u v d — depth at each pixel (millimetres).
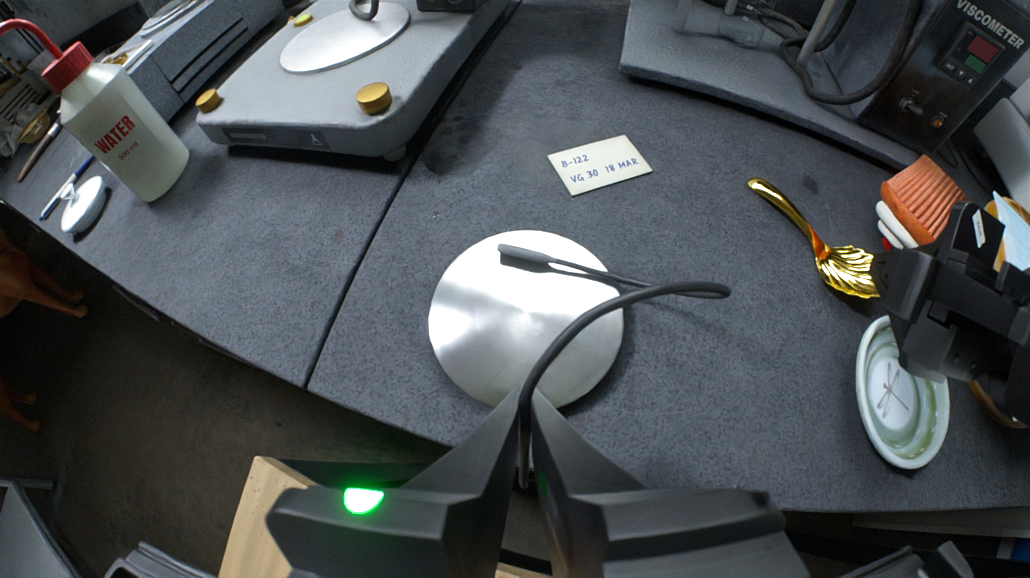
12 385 946
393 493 53
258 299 208
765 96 259
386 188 243
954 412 152
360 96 205
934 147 220
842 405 167
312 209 238
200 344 1087
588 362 178
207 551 763
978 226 64
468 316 190
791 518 799
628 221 225
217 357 1066
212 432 947
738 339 189
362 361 190
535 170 245
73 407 934
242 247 227
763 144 258
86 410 936
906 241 181
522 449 116
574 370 176
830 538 441
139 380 1014
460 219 229
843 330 187
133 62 241
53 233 259
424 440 961
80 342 1080
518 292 195
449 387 184
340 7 306
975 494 122
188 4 289
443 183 242
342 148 230
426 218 230
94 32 584
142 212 254
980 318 55
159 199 259
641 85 289
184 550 751
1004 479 120
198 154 282
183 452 907
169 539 760
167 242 234
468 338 185
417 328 198
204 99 231
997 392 63
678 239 219
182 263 224
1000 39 114
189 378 1028
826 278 199
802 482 151
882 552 317
